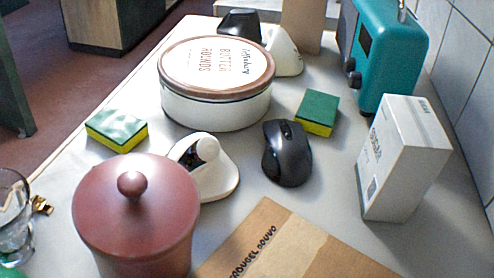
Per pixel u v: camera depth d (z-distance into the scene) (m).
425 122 0.229
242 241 0.285
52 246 0.313
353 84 0.399
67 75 2.454
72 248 0.309
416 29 0.322
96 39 2.616
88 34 2.636
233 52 0.494
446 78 0.382
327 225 0.280
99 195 0.239
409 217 0.254
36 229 0.334
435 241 0.219
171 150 0.364
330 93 0.475
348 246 0.248
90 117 0.515
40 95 2.247
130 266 0.207
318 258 0.248
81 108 2.051
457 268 0.186
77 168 0.417
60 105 2.108
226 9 0.892
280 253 0.264
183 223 0.209
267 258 0.262
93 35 2.612
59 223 0.340
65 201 0.369
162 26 3.062
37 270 0.287
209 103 0.415
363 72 0.390
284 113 0.454
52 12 3.889
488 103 0.258
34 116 2.030
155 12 2.916
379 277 0.210
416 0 0.563
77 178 0.401
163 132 0.460
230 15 0.655
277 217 0.301
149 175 0.251
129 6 2.482
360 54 0.411
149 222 0.212
